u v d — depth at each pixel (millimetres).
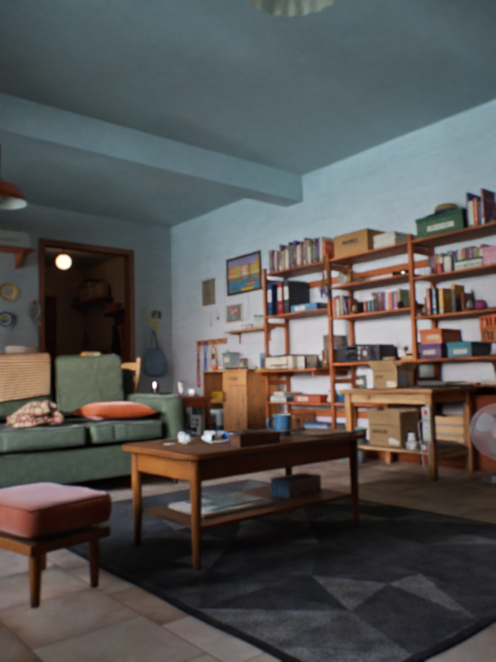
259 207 6584
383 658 1444
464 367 4622
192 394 4490
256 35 3559
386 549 2341
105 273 10163
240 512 2399
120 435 3638
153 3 3232
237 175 5519
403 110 4624
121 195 6567
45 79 4012
